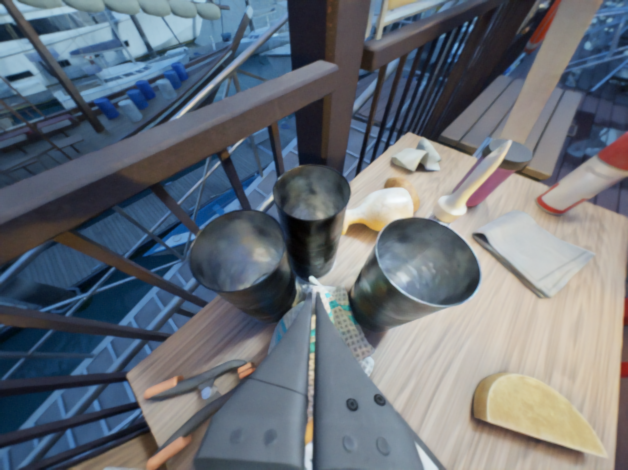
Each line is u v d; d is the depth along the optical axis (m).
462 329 0.336
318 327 0.124
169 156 0.228
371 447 0.067
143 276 0.314
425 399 0.286
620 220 0.458
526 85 0.479
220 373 0.290
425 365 0.309
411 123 0.889
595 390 0.290
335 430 0.071
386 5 0.354
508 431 0.267
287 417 0.074
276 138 0.353
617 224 0.452
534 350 0.318
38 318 0.239
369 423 0.073
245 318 0.351
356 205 0.494
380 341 0.328
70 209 0.191
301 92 0.315
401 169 0.568
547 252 0.401
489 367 0.307
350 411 0.077
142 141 0.220
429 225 0.224
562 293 0.368
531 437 0.264
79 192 0.189
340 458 0.064
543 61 0.442
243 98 0.276
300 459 0.065
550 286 0.365
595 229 0.445
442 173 0.556
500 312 0.351
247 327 0.342
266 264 0.360
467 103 1.768
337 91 0.411
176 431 0.256
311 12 0.323
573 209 0.478
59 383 0.312
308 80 0.314
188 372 0.308
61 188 0.181
